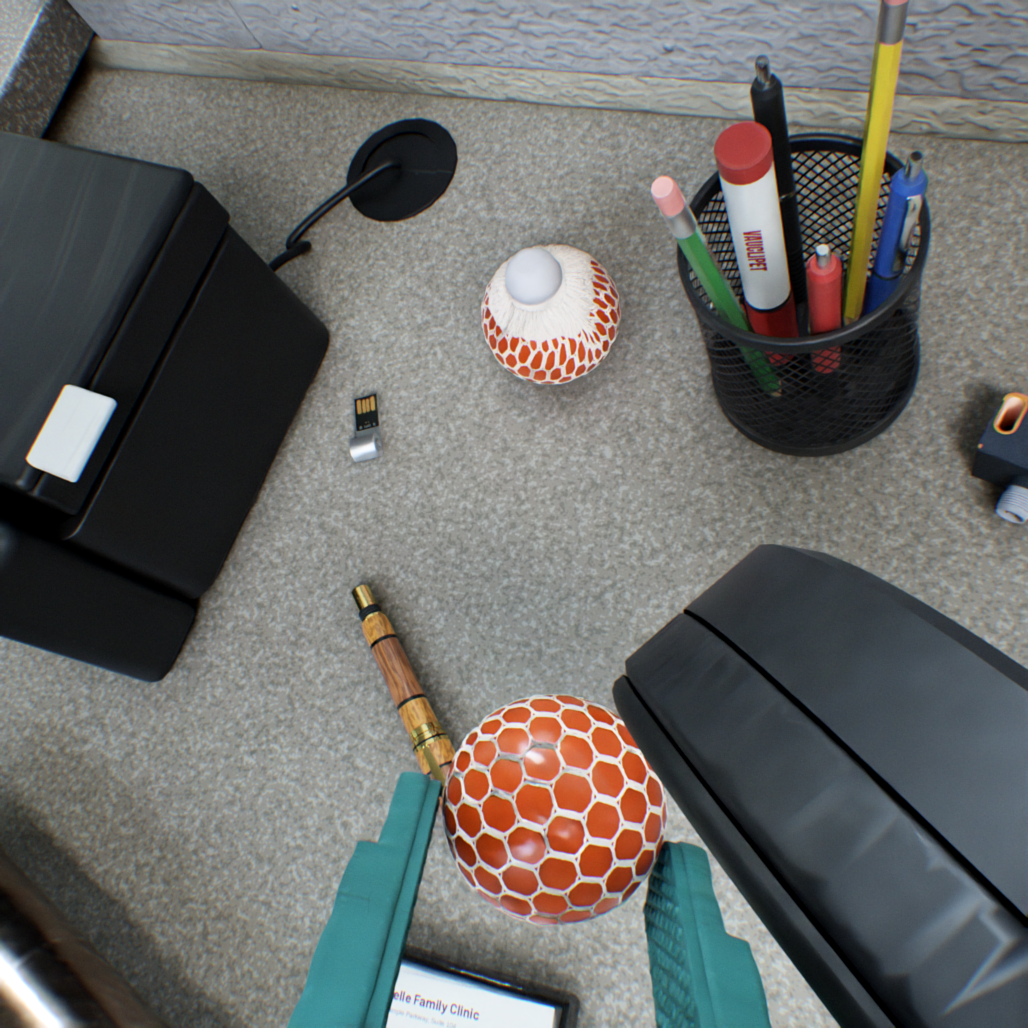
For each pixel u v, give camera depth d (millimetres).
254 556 505
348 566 487
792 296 407
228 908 452
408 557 479
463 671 453
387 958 209
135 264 403
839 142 366
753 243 363
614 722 279
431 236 533
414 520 484
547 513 464
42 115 611
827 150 373
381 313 528
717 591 98
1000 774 59
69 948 426
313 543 497
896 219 325
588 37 484
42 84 606
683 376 464
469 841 268
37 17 596
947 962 55
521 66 521
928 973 55
